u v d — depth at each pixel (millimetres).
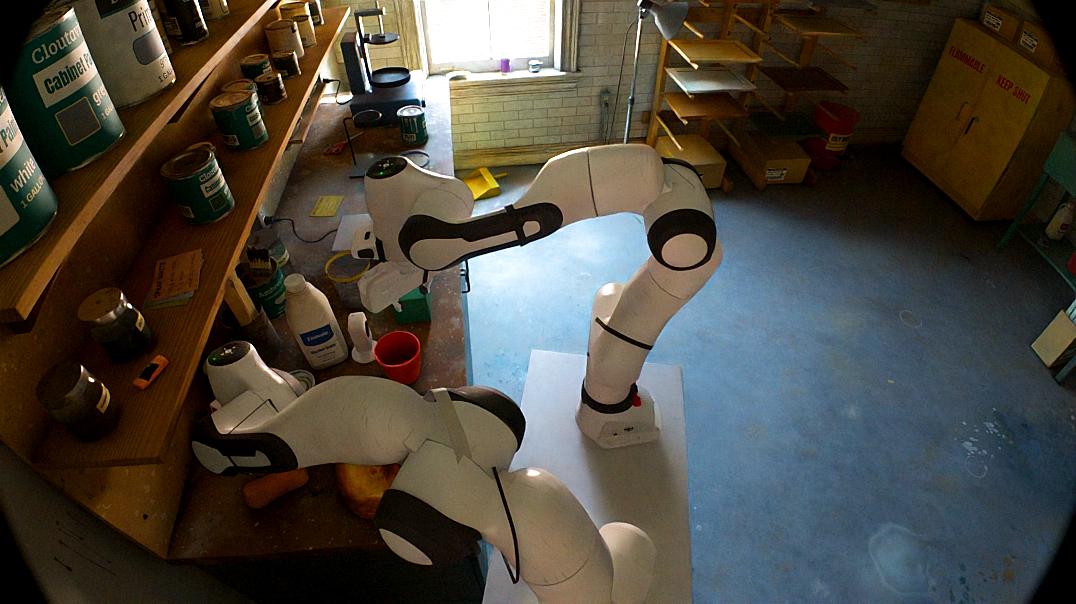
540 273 2818
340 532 959
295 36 1630
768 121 3358
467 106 3297
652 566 712
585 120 3497
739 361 2381
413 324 1345
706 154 3370
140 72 729
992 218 3165
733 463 2014
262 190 1100
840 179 3543
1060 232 2696
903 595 1617
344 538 951
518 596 999
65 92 550
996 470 1933
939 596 1599
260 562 1009
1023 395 2199
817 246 2994
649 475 1186
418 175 804
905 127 3903
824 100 3564
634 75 2777
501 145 3537
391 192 793
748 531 1817
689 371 2341
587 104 3414
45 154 565
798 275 2809
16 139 457
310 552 943
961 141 3157
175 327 805
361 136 2092
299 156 1983
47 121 545
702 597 1659
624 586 670
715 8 3036
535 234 763
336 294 1426
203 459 688
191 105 1189
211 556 913
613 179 738
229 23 1048
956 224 3187
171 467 975
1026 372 2297
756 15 3096
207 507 982
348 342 1301
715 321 2562
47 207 510
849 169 3648
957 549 1714
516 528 519
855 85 3570
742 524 1836
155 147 1027
